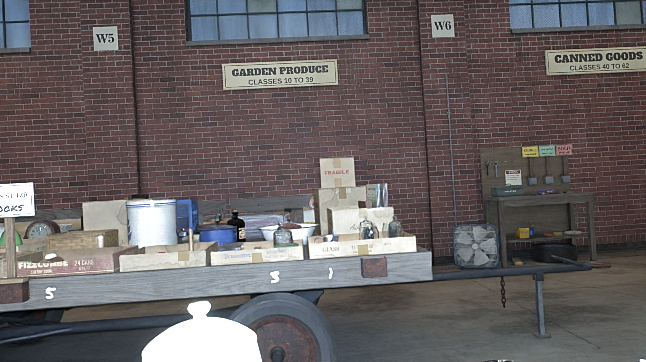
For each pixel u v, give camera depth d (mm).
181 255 2094
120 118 5913
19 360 3375
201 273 2071
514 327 3464
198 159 6061
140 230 2514
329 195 2972
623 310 3722
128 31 5943
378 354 3080
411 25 6280
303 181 6139
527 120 6349
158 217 2537
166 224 2566
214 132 6081
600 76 6424
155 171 6029
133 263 2078
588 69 6395
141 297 2052
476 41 6326
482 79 6320
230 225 2679
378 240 2149
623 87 6443
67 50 5988
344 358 3045
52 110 5961
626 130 6435
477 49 6326
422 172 6245
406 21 6277
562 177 6234
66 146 5962
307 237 2418
